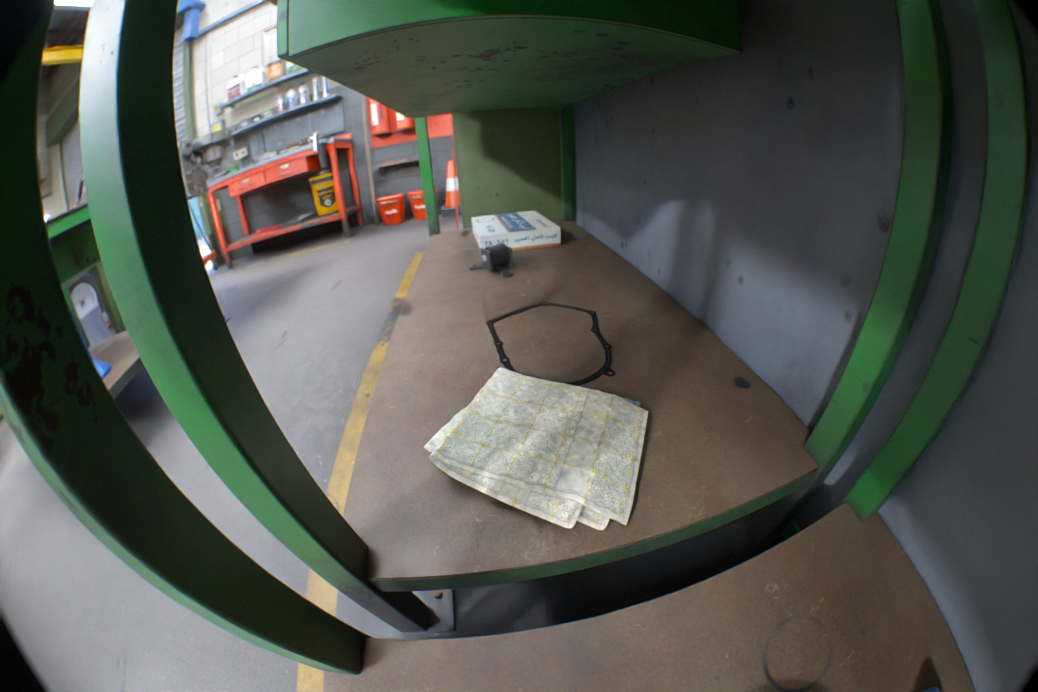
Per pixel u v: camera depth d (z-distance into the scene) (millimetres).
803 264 376
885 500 220
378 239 2382
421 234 2352
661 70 429
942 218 147
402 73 391
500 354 572
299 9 175
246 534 463
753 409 424
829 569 213
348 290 1505
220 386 138
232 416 145
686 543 474
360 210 2900
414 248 2028
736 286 537
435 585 278
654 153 709
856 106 209
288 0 165
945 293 168
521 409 413
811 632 167
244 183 2089
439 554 286
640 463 371
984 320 106
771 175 393
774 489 312
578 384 497
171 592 70
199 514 100
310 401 819
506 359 560
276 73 1856
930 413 169
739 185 469
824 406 364
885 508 242
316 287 1600
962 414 150
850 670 116
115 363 634
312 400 822
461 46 315
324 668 159
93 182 51
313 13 183
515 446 364
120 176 59
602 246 1081
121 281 82
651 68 425
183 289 112
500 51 353
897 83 140
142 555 56
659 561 455
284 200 2684
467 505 336
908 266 184
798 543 249
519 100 812
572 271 890
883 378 244
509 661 200
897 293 203
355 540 264
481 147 1266
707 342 576
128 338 815
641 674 181
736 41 257
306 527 195
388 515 322
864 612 157
